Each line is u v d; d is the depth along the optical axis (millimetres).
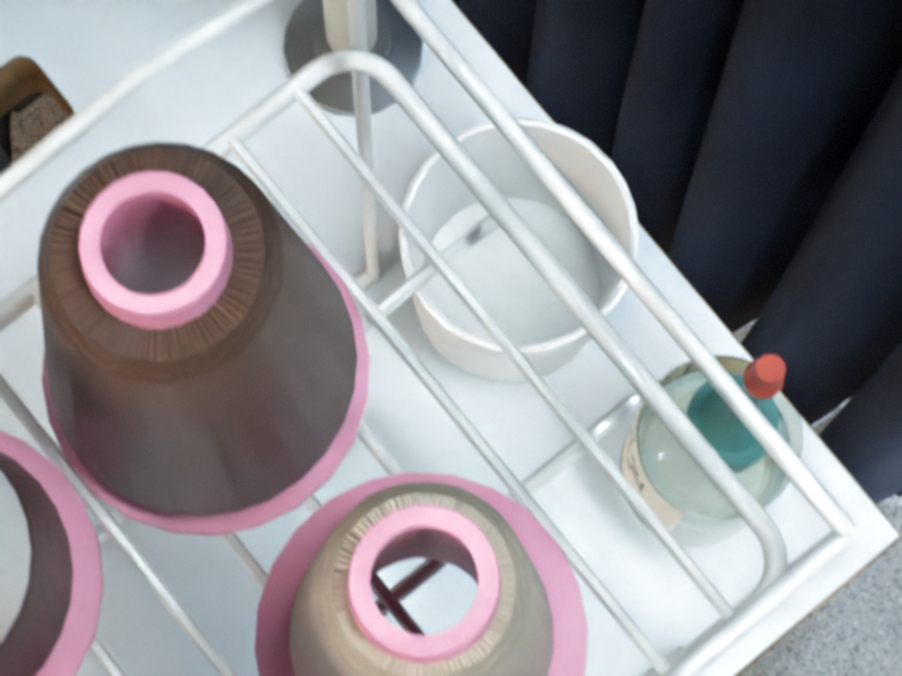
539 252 558
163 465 496
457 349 751
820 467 788
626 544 782
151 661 773
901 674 1534
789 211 1267
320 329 491
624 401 555
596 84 1318
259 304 444
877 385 1245
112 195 437
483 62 811
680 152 1328
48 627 516
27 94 845
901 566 1547
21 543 488
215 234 436
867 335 1259
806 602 780
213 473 503
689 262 1341
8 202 799
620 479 549
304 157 804
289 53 806
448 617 777
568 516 783
